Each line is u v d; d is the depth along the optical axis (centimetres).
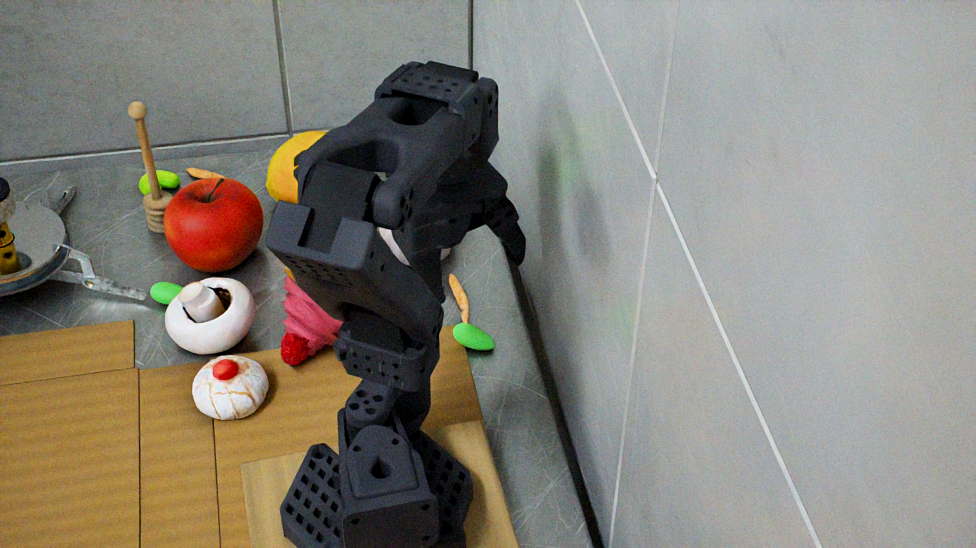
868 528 43.4
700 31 53.3
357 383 89.8
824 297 44.4
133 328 93.1
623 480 76.2
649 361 67.3
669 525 67.6
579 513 82.9
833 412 44.9
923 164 36.7
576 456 88.8
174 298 91.5
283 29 105.5
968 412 36.0
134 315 94.3
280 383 89.7
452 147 71.0
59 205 101.1
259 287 96.4
